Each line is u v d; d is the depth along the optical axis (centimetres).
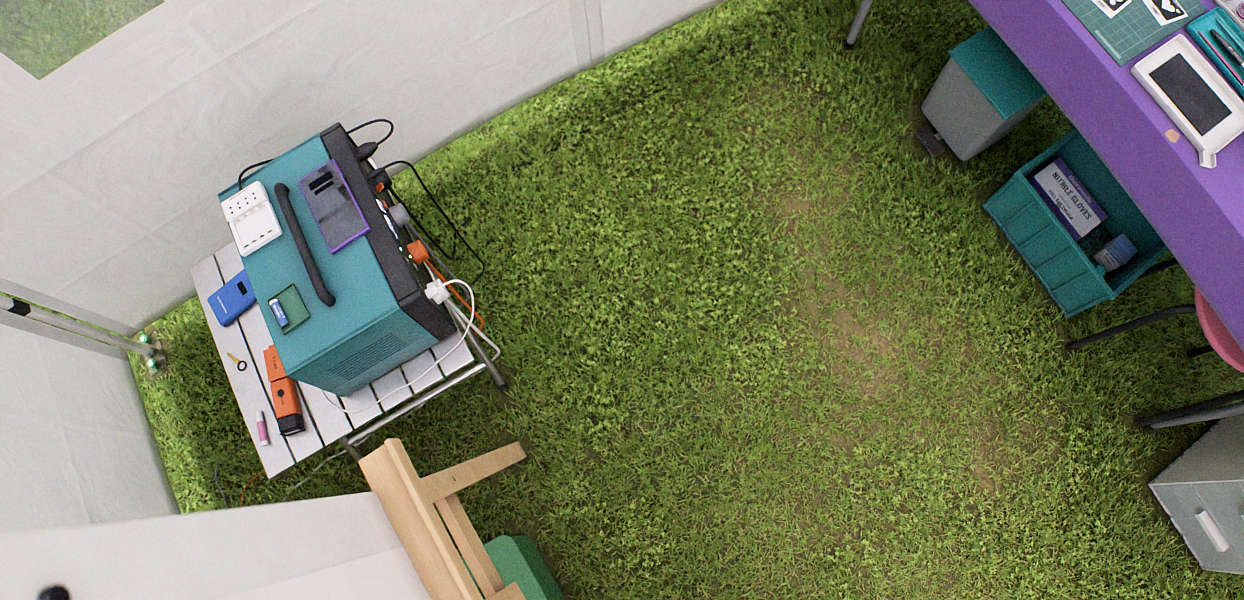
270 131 143.2
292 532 72.1
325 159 113.2
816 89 196.4
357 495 89.1
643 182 189.8
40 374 135.7
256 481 172.2
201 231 156.6
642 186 191.1
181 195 142.4
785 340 177.6
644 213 188.7
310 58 131.7
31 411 127.4
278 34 121.9
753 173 189.3
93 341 161.3
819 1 203.7
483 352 168.5
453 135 184.1
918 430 168.5
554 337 178.4
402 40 142.5
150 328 186.1
